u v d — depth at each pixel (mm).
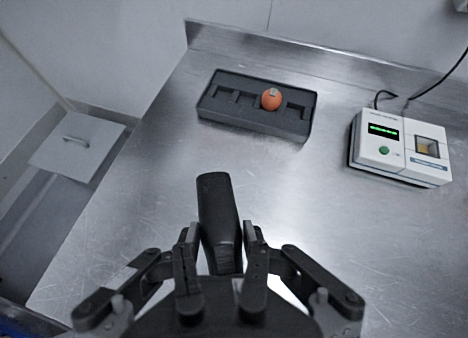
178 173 436
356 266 363
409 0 432
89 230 384
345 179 435
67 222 1264
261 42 529
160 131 480
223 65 578
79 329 91
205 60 586
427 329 323
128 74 917
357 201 415
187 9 595
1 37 923
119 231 384
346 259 368
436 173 389
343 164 451
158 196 414
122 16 674
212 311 97
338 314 101
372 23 490
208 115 482
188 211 402
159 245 375
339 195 420
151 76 886
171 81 549
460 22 436
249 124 466
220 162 448
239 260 172
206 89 505
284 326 89
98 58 883
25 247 1196
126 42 764
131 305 107
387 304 338
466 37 454
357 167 439
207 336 59
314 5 495
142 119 495
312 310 106
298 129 461
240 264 171
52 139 1000
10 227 1209
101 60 889
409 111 519
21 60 1025
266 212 404
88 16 711
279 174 438
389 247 378
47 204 1309
